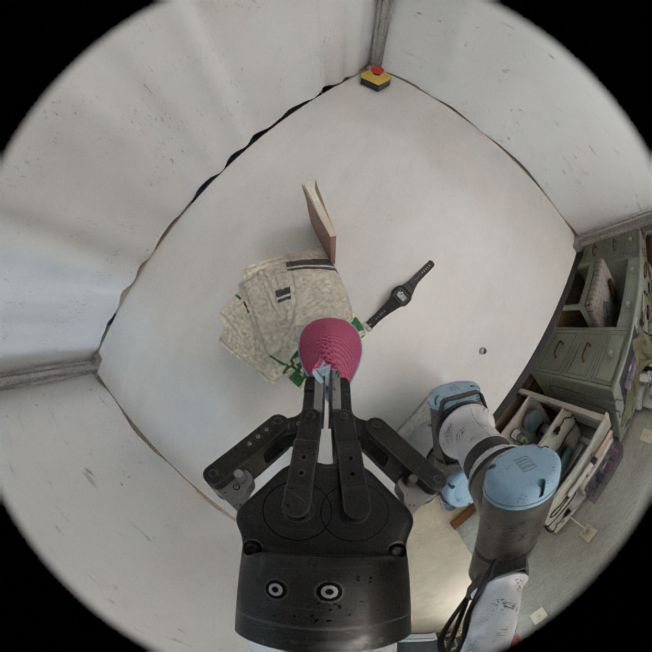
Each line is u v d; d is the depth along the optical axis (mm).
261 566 63
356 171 558
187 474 569
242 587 58
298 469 113
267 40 271
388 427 141
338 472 117
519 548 113
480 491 178
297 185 561
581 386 737
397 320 557
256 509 98
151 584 204
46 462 220
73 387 458
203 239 566
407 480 115
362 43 418
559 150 364
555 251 546
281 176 562
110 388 574
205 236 566
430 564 1269
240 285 541
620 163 165
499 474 154
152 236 537
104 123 190
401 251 557
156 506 413
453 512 1267
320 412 155
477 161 550
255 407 564
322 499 105
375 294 558
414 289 531
